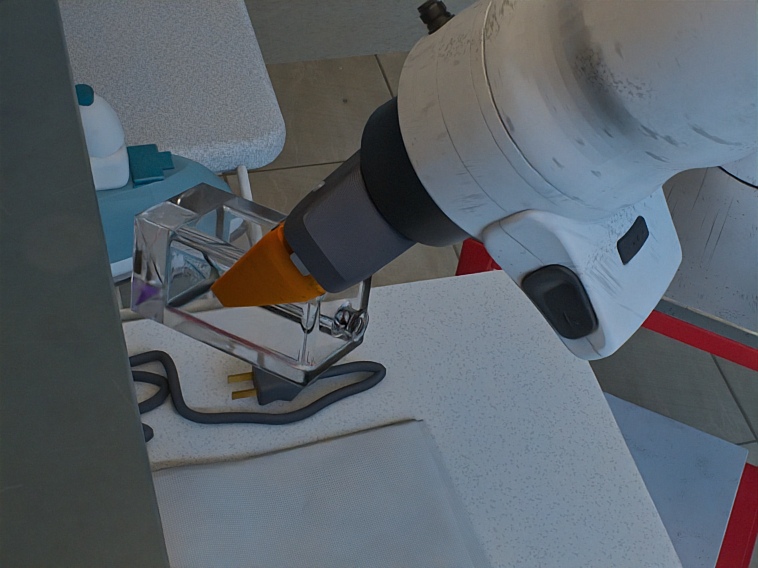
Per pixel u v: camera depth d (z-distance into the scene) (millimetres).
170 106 1025
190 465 794
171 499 771
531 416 860
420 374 872
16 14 284
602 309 472
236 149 1009
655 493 1540
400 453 825
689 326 978
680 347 2109
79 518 208
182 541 753
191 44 1075
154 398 829
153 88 1036
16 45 277
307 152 2298
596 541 806
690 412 2027
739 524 1645
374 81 2436
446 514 800
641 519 819
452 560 780
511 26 432
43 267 240
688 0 376
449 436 843
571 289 472
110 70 1044
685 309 967
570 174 434
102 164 866
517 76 428
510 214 459
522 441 847
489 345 894
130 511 210
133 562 204
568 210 451
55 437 217
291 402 846
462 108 445
